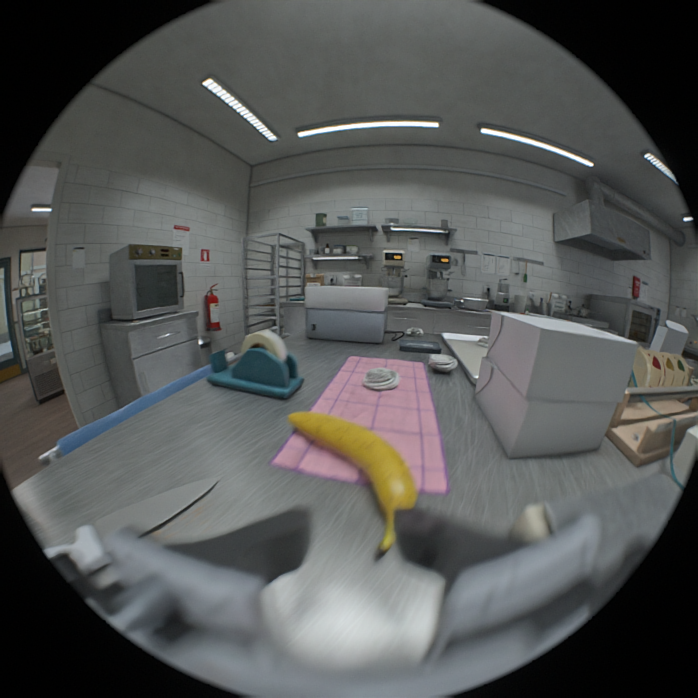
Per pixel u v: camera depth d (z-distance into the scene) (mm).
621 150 636
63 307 777
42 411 1014
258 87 1068
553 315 1942
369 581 93
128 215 1150
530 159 1655
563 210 1598
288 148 2175
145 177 1172
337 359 515
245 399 319
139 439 191
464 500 151
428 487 170
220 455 199
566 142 1068
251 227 2732
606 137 645
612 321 1486
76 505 77
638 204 1034
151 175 1220
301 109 1458
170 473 159
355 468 197
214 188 2008
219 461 190
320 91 1220
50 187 889
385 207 2322
